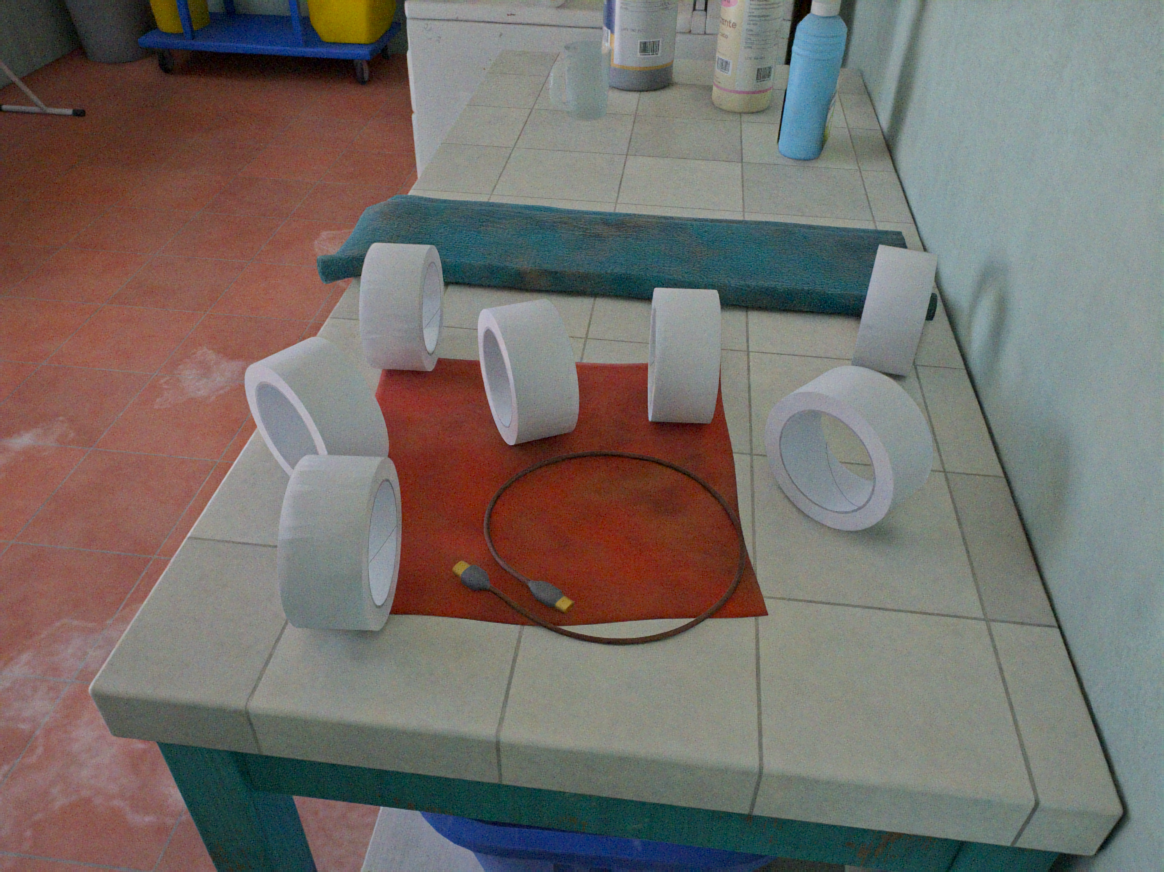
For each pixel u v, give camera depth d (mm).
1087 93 643
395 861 1038
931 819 528
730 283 899
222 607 603
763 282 934
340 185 3238
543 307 698
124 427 2159
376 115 3780
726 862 778
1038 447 672
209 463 2064
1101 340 589
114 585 1779
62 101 3842
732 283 899
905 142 1167
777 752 527
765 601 615
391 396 786
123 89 3969
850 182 1156
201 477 2027
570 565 637
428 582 622
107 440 2120
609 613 604
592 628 595
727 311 907
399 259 754
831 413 622
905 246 998
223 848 680
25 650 1655
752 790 532
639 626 597
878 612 610
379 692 554
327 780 621
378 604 574
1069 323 638
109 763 1485
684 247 991
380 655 575
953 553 653
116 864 1358
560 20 1651
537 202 1094
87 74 4114
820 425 698
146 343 2437
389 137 3596
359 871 1356
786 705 552
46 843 1380
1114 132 597
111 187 3191
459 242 991
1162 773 478
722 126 1300
